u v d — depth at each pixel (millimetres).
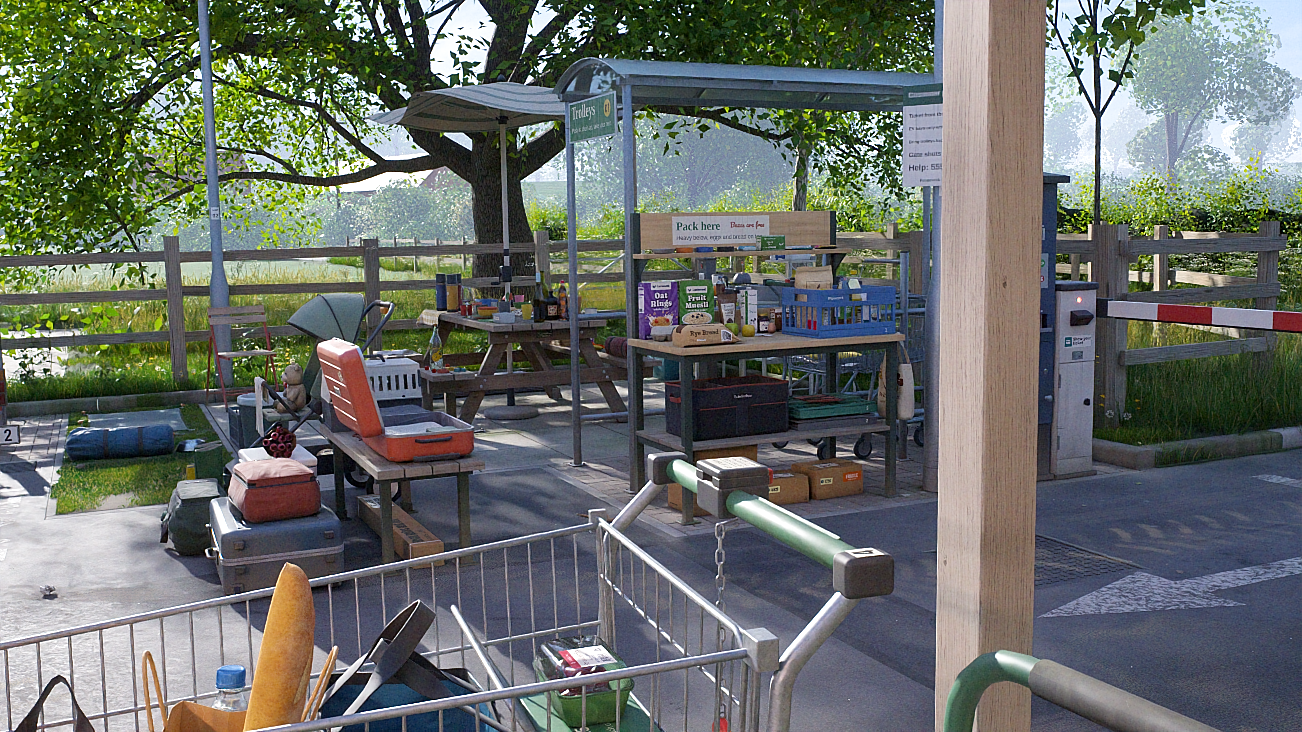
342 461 5659
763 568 4762
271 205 17521
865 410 5980
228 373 10003
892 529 5332
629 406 6127
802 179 13973
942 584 1580
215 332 9942
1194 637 3885
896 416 5974
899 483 6276
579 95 6676
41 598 4523
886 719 3289
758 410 5710
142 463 7115
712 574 4693
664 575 1381
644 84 5970
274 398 6079
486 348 11119
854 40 10130
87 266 11444
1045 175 6016
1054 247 6164
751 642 1142
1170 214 18524
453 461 4758
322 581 1505
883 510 5689
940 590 1585
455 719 1513
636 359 5904
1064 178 6055
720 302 6008
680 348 5392
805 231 6242
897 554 4928
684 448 5463
